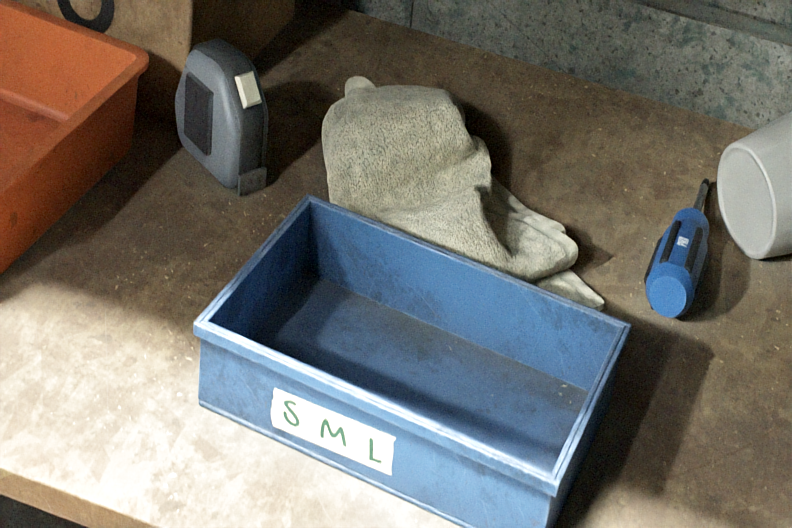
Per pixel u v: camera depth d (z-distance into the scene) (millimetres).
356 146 975
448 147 989
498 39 1200
